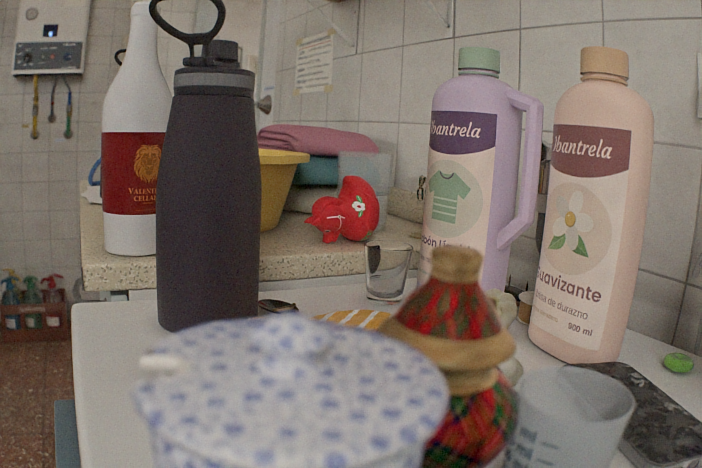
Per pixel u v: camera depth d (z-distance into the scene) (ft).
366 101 3.465
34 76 6.897
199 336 0.567
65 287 8.149
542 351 1.357
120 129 1.657
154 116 1.689
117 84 1.661
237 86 1.287
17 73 6.498
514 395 0.671
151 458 0.802
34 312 7.112
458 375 0.627
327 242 2.187
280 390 0.451
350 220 2.176
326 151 2.868
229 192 1.294
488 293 1.496
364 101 3.488
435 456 0.592
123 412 0.939
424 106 2.903
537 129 1.432
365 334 0.611
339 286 1.925
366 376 0.491
